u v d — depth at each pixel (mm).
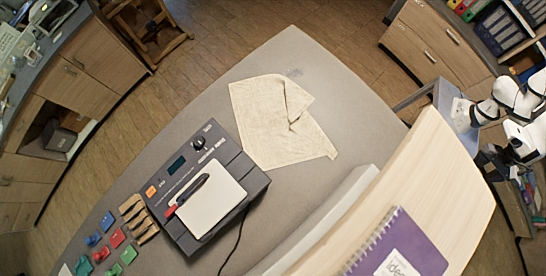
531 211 901
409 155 215
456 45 954
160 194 449
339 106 608
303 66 636
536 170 934
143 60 1680
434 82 846
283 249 464
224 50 1673
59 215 1374
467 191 203
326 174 568
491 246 1260
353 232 199
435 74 1300
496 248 1248
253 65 637
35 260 1238
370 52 1673
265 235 537
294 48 650
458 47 950
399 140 586
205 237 418
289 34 663
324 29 1720
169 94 1596
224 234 537
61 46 729
